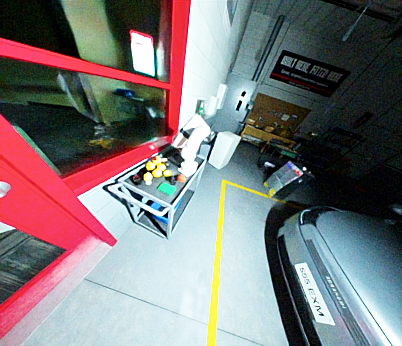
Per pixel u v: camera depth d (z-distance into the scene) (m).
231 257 1.250
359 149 4.476
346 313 0.627
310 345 0.723
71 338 0.673
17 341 0.625
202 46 1.094
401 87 3.240
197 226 1.427
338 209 1.181
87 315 0.745
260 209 1.976
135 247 1.094
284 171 2.340
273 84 3.824
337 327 0.627
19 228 0.514
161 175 0.872
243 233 1.521
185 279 1.009
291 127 4.469
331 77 3.425
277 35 3.091
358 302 0.622
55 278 0.769
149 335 0.748
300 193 2.809
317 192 3.109
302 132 4.507
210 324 0.850
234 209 1.815
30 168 0.391
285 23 3.020
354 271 0.714
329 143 4.529
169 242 1.204
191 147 0.691
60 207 0.607
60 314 0.723
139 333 0.744
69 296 0.783
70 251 0.802
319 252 0.858
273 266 1.293
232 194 2.091
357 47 2.995
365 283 0.665
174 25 0.795
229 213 1.725
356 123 3.958
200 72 1.272
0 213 0.441
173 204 0.670
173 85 1.024
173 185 0.823
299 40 3.139
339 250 0.816
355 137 3.869
